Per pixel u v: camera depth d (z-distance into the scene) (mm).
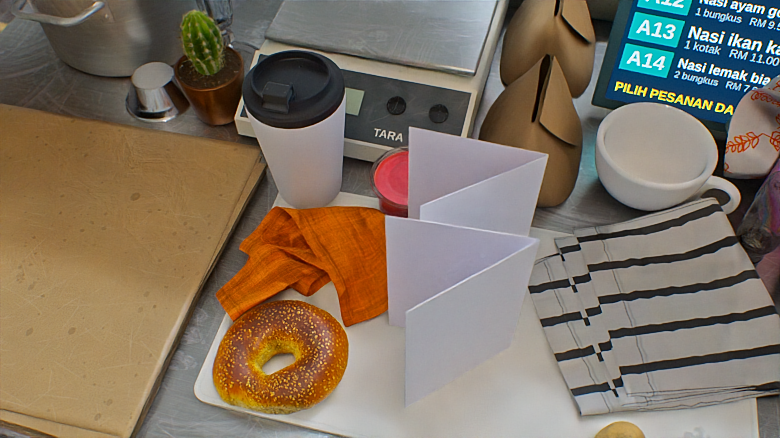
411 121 664
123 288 592
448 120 660
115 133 701
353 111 672
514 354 559
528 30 724
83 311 579
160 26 734
